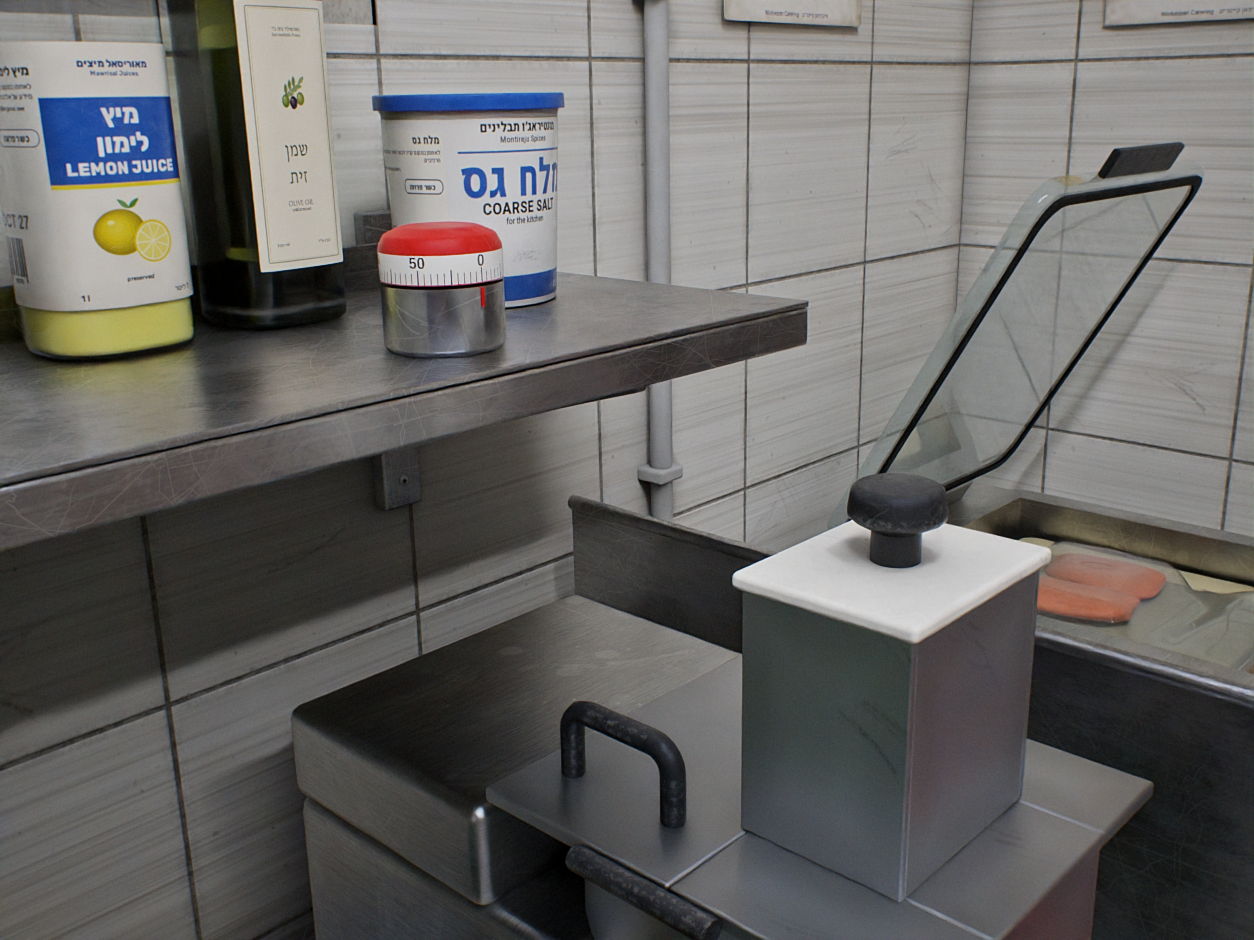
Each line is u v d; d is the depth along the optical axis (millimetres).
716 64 1080
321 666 887
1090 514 1296
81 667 756
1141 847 723
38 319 619
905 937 488
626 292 808
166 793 814
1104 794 585
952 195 1414
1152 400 1333
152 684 792
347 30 811
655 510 1104
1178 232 1277
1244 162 1221
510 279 746
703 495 1176
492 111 711
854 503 525
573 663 754
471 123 711
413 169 727
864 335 1332
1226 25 1205
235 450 494
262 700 855
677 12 1033
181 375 583
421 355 612
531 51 926
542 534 1027
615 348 645
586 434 1044
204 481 487
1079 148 1328
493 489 978
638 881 524
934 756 507
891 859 506
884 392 1383
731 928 501
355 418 533
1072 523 1312
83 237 598
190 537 793
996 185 1401
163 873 823
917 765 498
